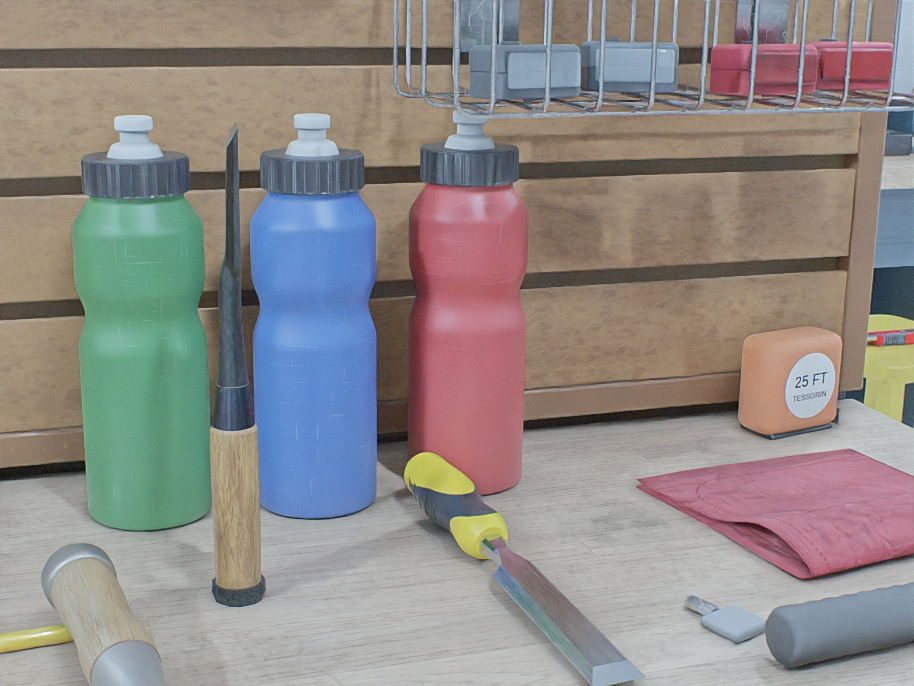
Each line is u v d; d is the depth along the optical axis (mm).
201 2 836
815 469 905
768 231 1001
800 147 992
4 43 807
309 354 795
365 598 722
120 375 776
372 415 832
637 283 979
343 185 785
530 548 788
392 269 918
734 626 682
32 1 806
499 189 829
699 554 783
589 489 881
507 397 855
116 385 778
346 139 886
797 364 967
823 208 1011
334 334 798
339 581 742
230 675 640
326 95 875
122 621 615
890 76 810
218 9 840
